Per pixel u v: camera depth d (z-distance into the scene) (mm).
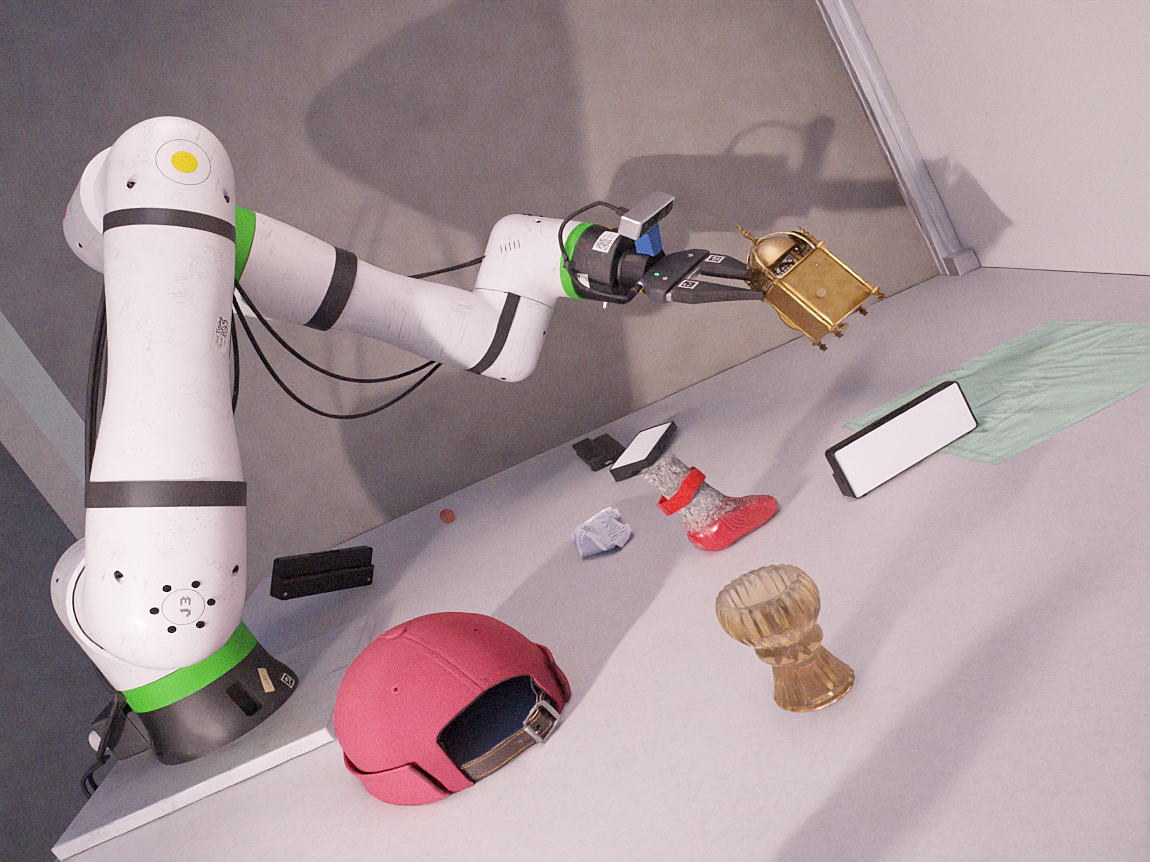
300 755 898
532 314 1202
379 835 703
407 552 1423
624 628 855
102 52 1545
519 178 1643
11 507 2395
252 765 894
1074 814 452
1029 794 475
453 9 1569
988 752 515
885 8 1399
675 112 1635
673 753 640
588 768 667
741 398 1432
